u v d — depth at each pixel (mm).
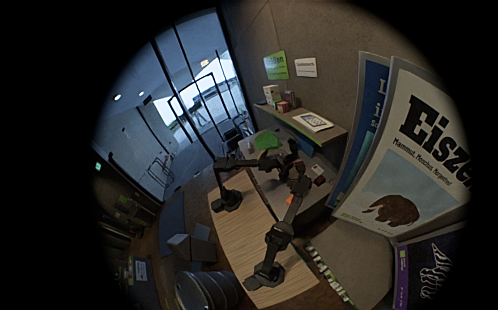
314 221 1501
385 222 357
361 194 348
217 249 1491
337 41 154
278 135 1334
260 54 629
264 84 1052
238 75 1441
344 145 651
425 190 118
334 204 596
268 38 371
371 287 326
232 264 614
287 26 193
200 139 2044
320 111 664
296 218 842
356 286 385
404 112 82
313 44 253
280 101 782
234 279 1081
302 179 556
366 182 294
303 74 518
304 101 735
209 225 1761
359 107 180
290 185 668
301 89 662
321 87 502
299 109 788
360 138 245
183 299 356
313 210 949
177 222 1864
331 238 654
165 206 2243
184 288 455
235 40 604
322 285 987
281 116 745
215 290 624
